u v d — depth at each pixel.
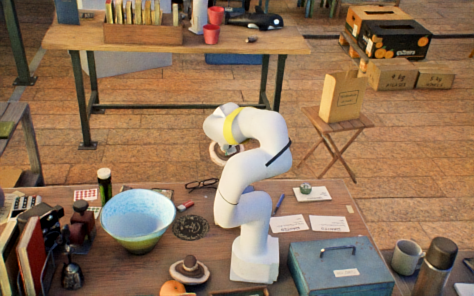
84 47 2.866
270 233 1.622
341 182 1.892
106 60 4.174
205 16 3.114
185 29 3.198
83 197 1.723
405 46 4.517
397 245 1.679
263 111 1.208
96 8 3.916
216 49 2.962
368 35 4.686
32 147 2.667
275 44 3.069
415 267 1.660
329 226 1.670
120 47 2.888
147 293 1.389
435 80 4.384
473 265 1.726
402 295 1.446
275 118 1.174
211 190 1.798
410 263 1.634
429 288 1.485
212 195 1.774
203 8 3.075
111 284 1.410
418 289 1.518
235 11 6.017
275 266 1.420
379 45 4.482
